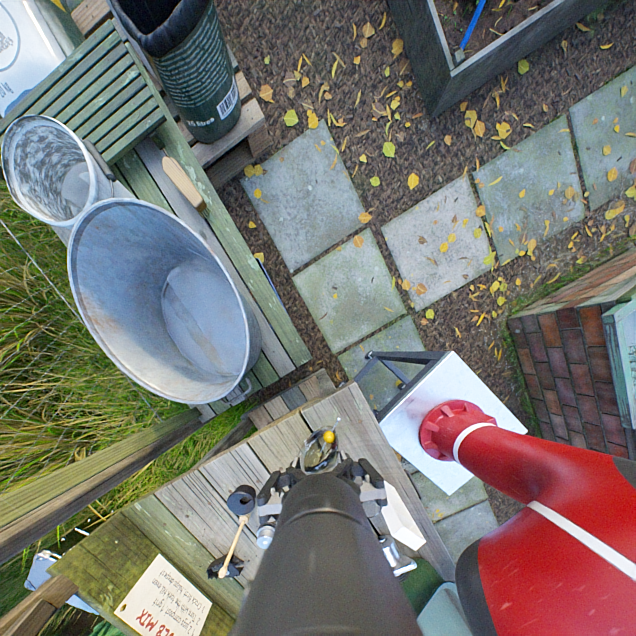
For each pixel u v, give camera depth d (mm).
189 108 655
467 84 791
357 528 82
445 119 863
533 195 932
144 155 494
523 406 1198
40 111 436
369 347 1101
